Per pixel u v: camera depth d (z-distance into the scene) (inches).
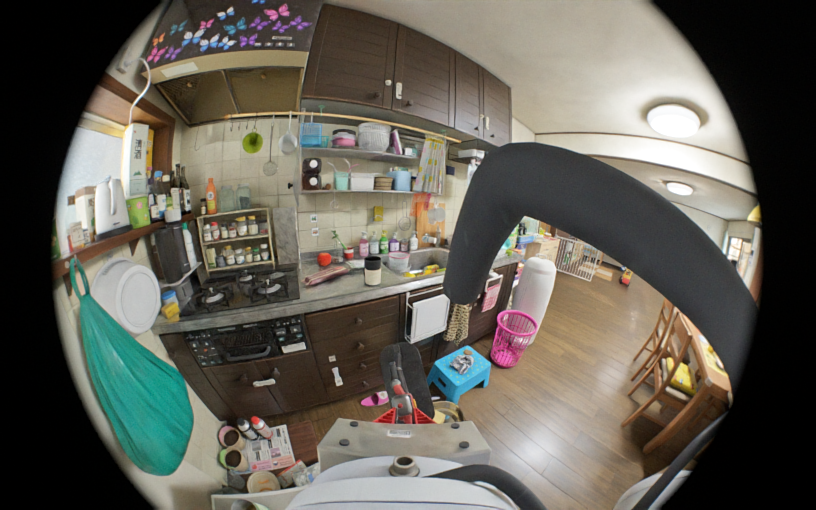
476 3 17.82
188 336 19.03
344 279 39.07
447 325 48.15
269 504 6.47
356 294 33.39
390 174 49.12
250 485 14.60
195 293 25.53
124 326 7.08
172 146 19.21
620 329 61.75
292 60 17.92
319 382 35.37
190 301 22.83
